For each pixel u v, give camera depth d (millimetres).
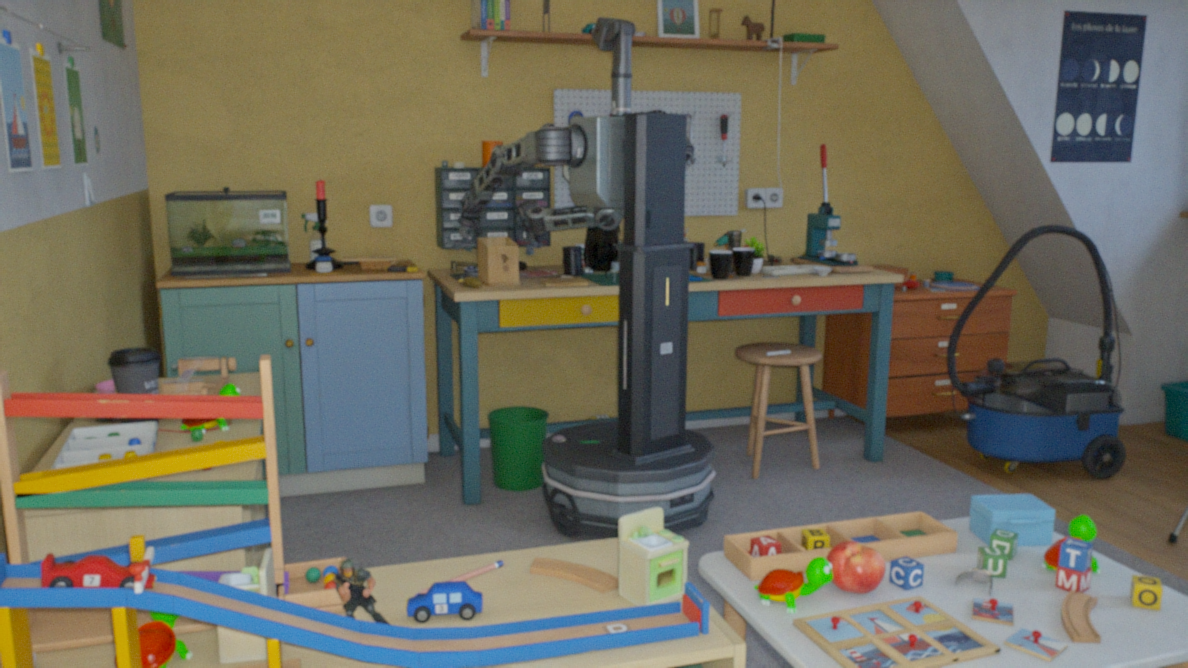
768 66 4007
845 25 4076
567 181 3803
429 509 3256
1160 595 1534
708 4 3879
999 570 1653
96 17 2615
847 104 4148
